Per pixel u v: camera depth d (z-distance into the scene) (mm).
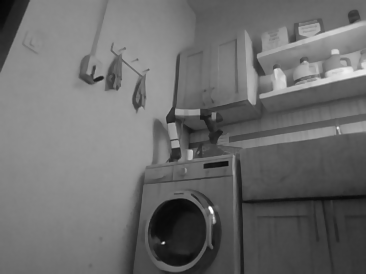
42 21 1398
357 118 1789
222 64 2204
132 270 1621
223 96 2074
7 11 1275
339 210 1190
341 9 2162
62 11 1517
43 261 1193
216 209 1434
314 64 1953
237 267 1296
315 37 1910
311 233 1212
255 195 1377
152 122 2047
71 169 1391
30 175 1210
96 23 1727
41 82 1334
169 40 2485
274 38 2159
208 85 2186
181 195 1526
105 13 1773
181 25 2747
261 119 2156
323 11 2242
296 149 1352
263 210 1360
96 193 1497
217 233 1355
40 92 1320
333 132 1834
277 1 2544
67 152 1388
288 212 1295
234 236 1332
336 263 1124
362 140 1213
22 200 1163
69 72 1485
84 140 1491
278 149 1400
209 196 1484
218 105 2056
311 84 1793
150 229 1554
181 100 2281
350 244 1130
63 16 1517
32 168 1223
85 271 1357
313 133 1901
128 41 1972
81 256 1353
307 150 1322
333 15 2179
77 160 1430
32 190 1206
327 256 1149
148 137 1974
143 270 1524
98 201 1499
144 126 1957
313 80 1876
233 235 1335
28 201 1183
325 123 1885
